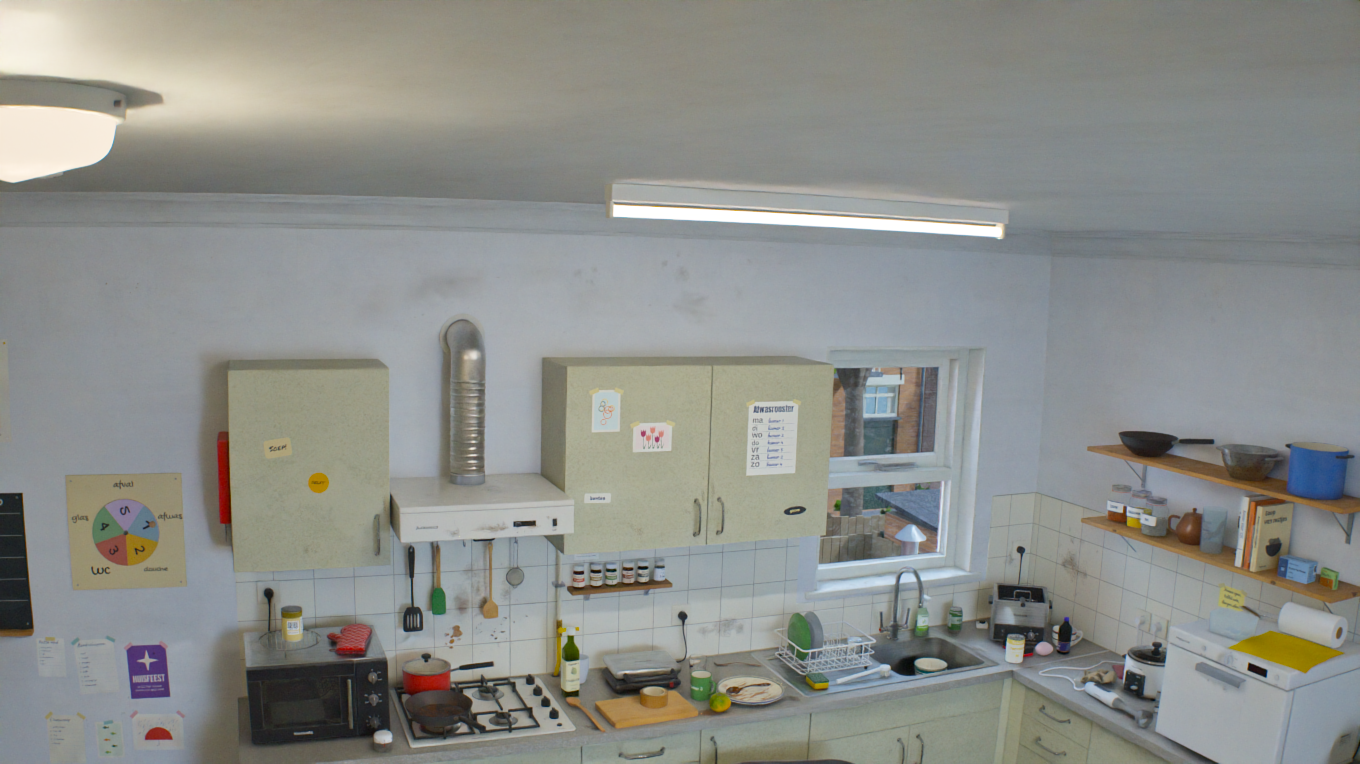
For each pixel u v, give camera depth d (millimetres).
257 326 3758
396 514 3610
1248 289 3941
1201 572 4154
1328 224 2724
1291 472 3527
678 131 1505
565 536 3927
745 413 4142
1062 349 4966
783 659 4477
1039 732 4310
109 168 2238
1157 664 4021
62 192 3176
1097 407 4750
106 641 3653
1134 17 675
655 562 4380
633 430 3980
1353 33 640
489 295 4063
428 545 4068
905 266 4726
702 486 4108
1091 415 4787
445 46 895
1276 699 3179
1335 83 814
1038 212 3185
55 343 3495
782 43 851
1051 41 776
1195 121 1111
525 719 3829
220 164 2178
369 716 3597
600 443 3939
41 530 3533
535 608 4254
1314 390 3656
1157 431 4407
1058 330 4990
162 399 3657
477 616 4169
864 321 4677
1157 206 2555
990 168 1849
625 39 857
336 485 3602
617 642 4400
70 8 700
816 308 4583
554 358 4140
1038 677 4335
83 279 3510
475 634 4173
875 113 1237
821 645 4405
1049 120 1201
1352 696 3302
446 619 4123
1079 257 4845
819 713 4133
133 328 3594
